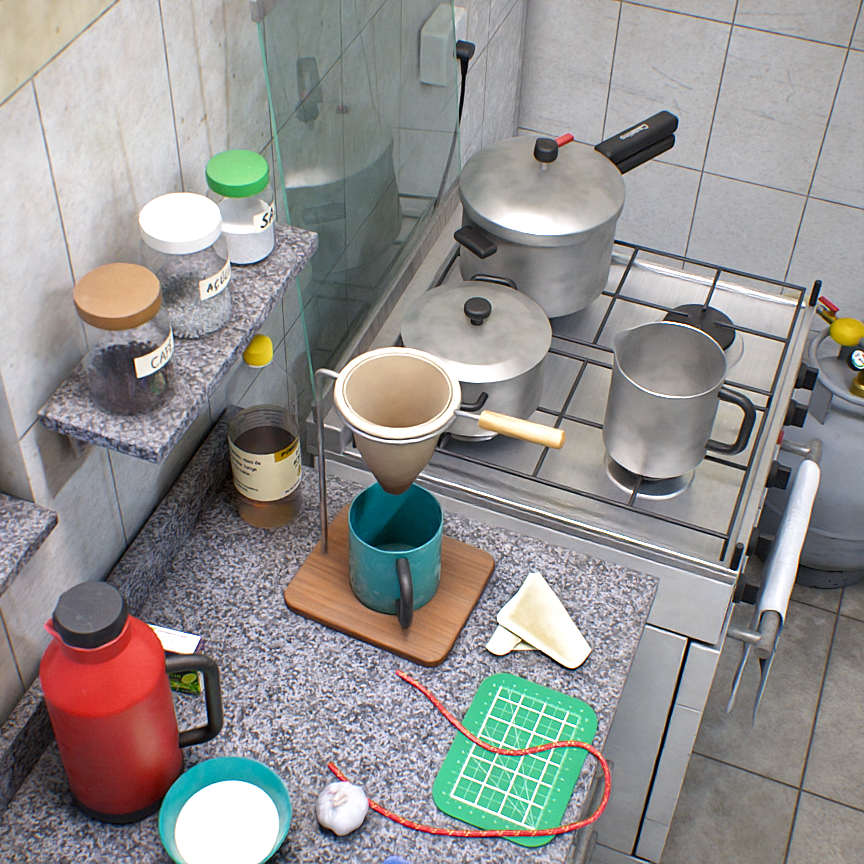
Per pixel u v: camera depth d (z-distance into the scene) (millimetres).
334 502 1660
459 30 2004
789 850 2302
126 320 1165
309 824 1364
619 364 1660
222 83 1437
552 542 1686
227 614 1539
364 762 1414
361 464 1722
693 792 2370
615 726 1892
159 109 1326
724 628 1736
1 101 1086
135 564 1496
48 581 1376
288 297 1781
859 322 2461
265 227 1372
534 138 1860
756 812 2348
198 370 1290
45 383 1264
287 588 1550
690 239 2730
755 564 2727
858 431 2440
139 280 1195
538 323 1689
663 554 1627
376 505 1543
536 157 1777
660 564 1641
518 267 1789
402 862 1310
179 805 1334
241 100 1491
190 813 1335
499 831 1355
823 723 2476
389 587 1492
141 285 1190
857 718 2486
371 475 1729
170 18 1299
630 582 1588
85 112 1204
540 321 1694
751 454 1688
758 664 2560
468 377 1623
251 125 1532
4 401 1216
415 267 1905
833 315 2482
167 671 1276
